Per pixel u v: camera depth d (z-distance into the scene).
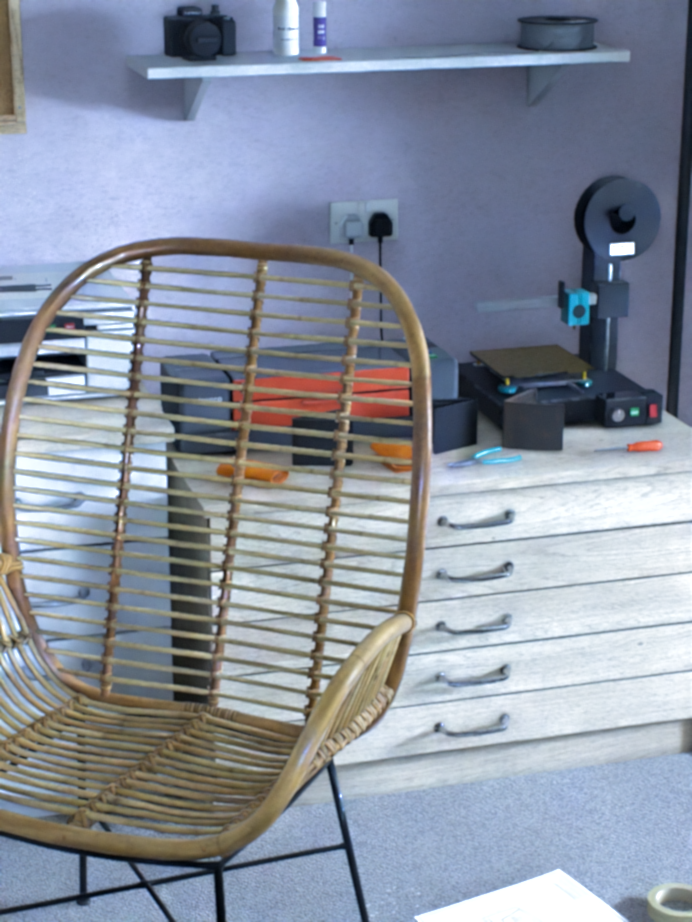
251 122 3.850
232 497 2.990
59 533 3.340
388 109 3.920
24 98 3.695
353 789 3.591
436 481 3.417
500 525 3.426
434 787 3.639
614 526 3.541
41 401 2.996
